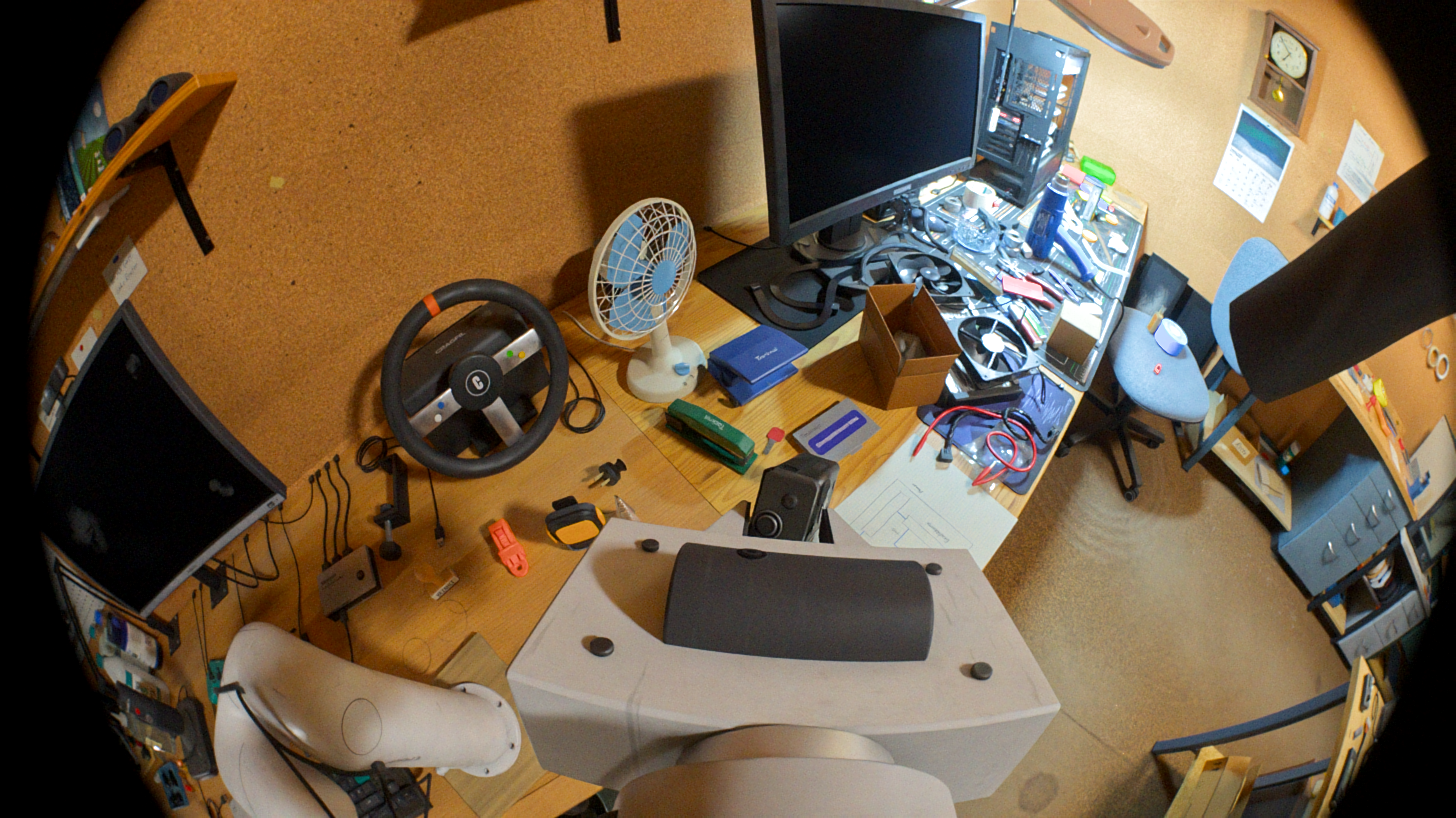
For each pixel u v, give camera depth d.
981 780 0.084
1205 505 1.249
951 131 0.785
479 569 0.539
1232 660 0.799
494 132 0.590
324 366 0.563
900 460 0.649
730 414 0.708
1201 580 1.053
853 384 0.743
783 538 0.198
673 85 0.761
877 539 0.574
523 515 0.596
